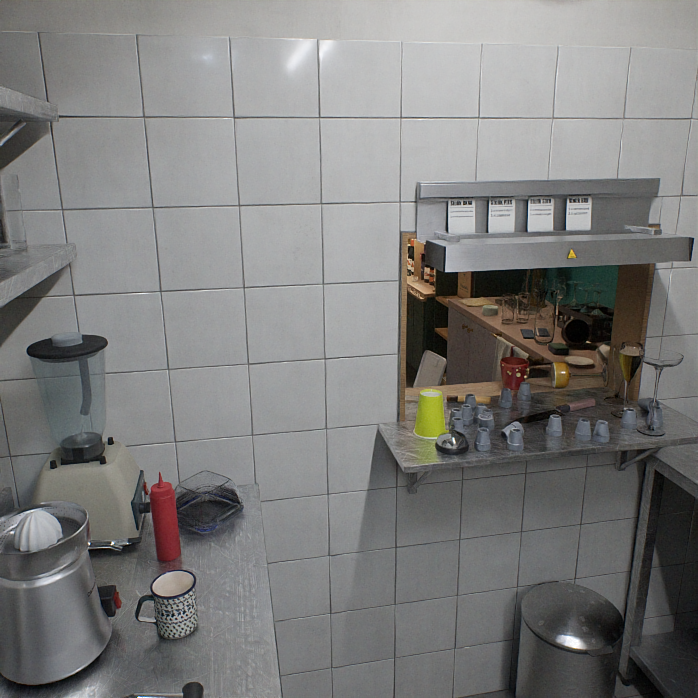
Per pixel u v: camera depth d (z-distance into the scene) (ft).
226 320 5.286
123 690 3.456
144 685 3.488
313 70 4.881
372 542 6.163
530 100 5.269
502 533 6.433
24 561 3.257
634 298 6.138
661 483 6.338
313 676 6.472
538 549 6.577
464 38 5.042
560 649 5.796
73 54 4.542
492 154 5.333
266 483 5.769
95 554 4.669
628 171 5.612
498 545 6.464
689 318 6.155
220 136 4.883
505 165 5.381
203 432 5.519
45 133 4.647
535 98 5.273
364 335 5.558
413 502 6.129
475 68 5.112
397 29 4.927
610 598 6.954
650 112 5.500
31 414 5.189
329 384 5.622
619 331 6.410
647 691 6.989
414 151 5.200
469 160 5.309
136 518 4.725
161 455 5.502
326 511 5.971
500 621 6.745
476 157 5.320
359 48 4.901
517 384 6.482
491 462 5.112
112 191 4.843
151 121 4.760
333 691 6.572
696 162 5.714
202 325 5.259
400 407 5.794
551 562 6.657
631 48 5.316
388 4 4.865
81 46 4.538
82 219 4.857
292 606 6.188
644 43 5.334
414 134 5.162
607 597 6.942
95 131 4.707
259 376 5.477
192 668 3.603
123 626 3.937
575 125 5.403
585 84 5.322
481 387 6.687
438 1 4.929
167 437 5.468
